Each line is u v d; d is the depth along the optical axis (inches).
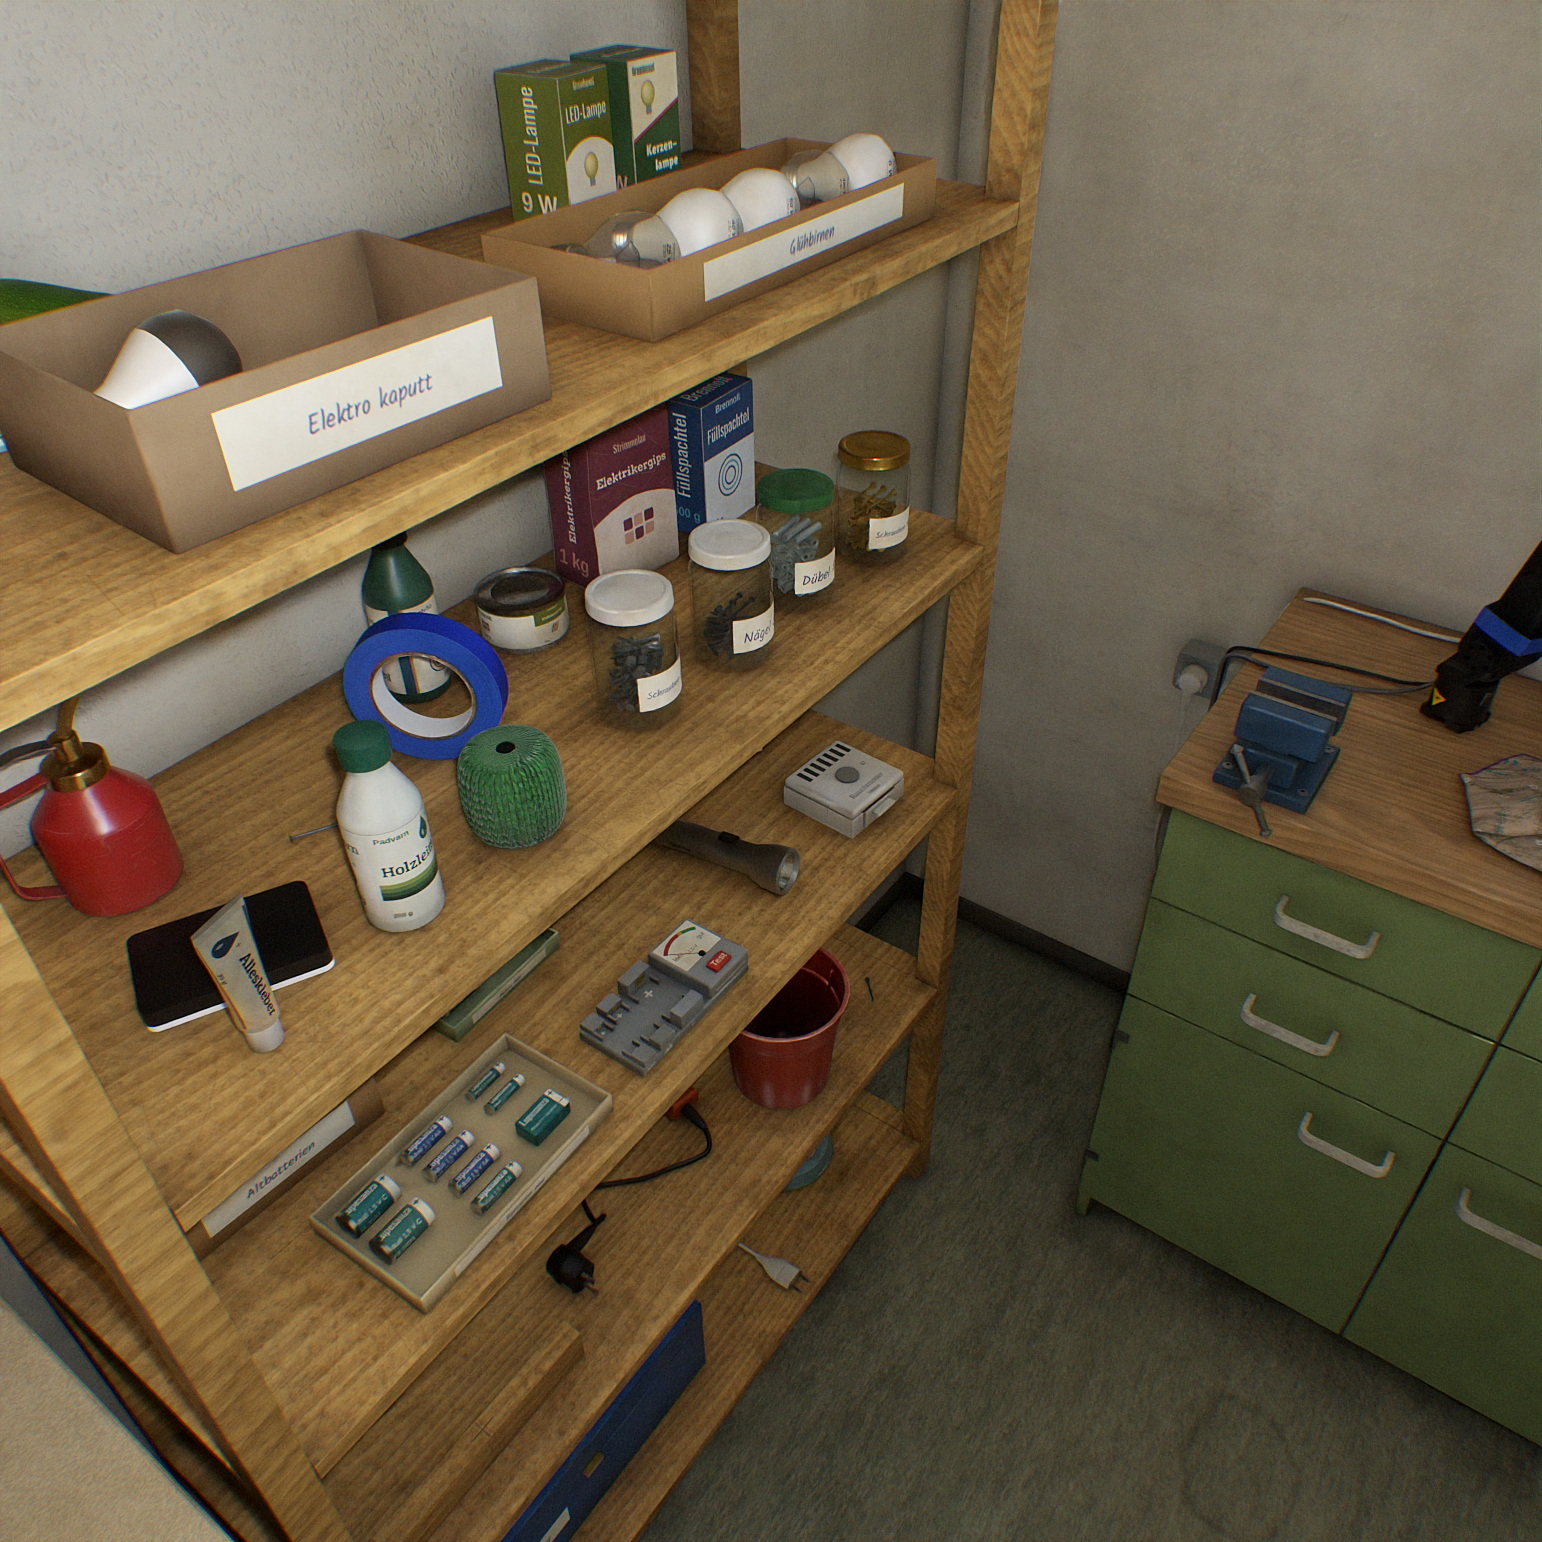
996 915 92.71
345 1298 38.53
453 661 36.93
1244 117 56.23
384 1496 46.85
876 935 93.94
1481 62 50.23
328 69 35.28
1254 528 65.83
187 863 35.60
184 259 33.87
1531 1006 49.47
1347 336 58.38
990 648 80.36
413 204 39.14
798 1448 64.97
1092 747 79.61
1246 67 55.18
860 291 35.91
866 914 92.83
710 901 52.13
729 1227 55.48
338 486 25.07
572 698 41.89
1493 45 49.73
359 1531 45.92
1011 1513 62.42
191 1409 35.96
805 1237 70.12
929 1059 70.08
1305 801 51.00
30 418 24.15
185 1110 28.91
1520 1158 53.52
